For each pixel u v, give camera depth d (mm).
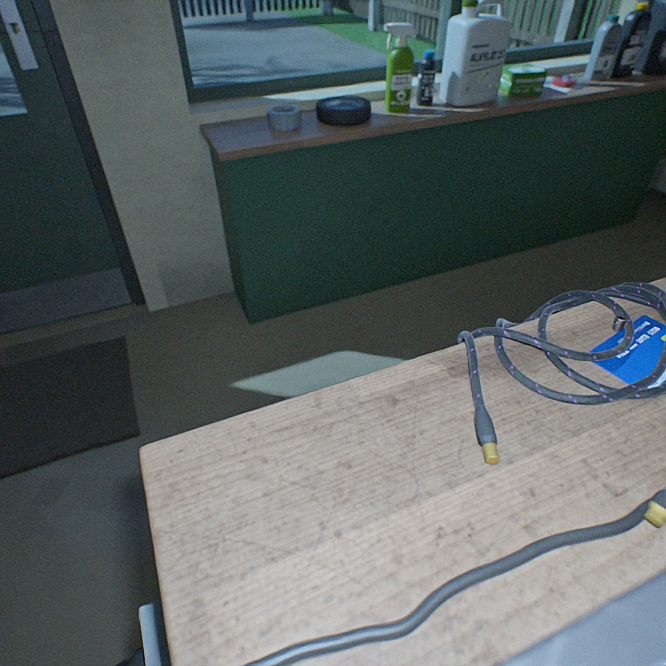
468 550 259
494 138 1783
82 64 1362
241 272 1704
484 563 254
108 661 1016
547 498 281
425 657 222
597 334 390
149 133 1535
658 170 2646
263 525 271
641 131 2067
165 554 259
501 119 1745
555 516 273
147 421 1500
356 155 1601
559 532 266
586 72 1923
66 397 1571
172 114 1529
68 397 1571
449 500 281
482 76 1644
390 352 1725
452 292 1994
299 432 319
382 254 1903
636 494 283
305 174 1570
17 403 1554
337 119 1526
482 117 1672
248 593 244
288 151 1501
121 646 1037
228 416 1512
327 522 272
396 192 1753
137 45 1386
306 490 287
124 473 1361
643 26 1849
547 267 2127
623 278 2057
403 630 224
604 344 379
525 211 2078
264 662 212
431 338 1779
